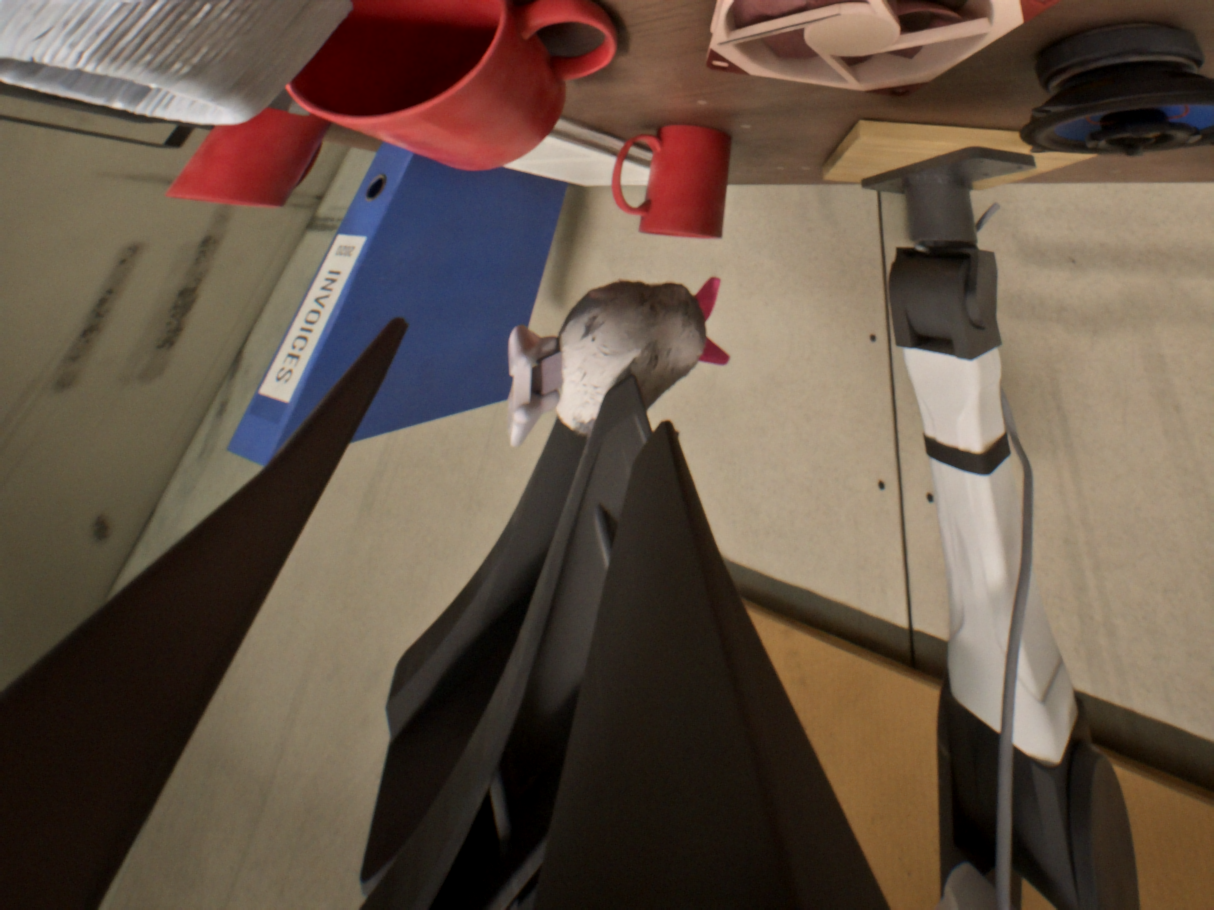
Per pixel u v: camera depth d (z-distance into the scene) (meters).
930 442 0.333
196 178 0.391
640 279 0.775
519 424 0.163
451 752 0.142
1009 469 0.326
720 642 0.070
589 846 0.065
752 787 0.058
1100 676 0.401
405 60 0.230
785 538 0.533
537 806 0.117
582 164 0.518
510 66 0.190
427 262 0.559
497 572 0.176
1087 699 0.398
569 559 0.144
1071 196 0.581
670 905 0.056
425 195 0.567
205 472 0.980
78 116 0.977
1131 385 0.479
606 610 0.085
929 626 0.455
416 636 0.646
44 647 0.856
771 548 0.533
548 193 0.747
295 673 0.691
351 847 0.559
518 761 0.123
